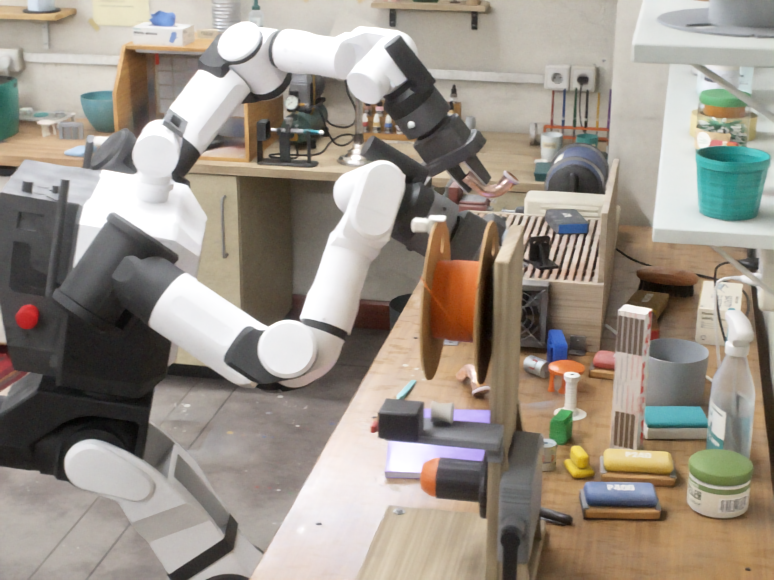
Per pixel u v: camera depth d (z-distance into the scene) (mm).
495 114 4816
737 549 1885
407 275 5071
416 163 1983
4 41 5095
